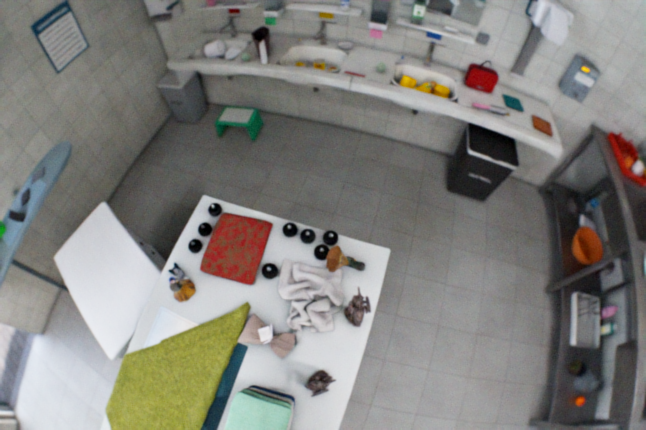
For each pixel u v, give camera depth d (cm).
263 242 103.6
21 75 99.3
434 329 167.1
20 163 120.0
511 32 127.4
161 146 246.5
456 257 191.4
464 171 192.6
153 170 231.9
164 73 235.7
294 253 102.9
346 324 90.3
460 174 197.0
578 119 150.5
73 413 125.1
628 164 119.1
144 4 172.8
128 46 179.8
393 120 227.6
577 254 162.5
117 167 217.8
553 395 121.9
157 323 88.5
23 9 77.5
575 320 139.4
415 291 180.2
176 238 199.1
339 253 97.3
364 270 99.6
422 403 143.9
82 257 115.0
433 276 185.0
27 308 137.6
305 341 87.6
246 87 243.3
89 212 196.6
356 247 104.0
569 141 169.5
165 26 196.2
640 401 55.6
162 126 260.8
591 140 150.7
